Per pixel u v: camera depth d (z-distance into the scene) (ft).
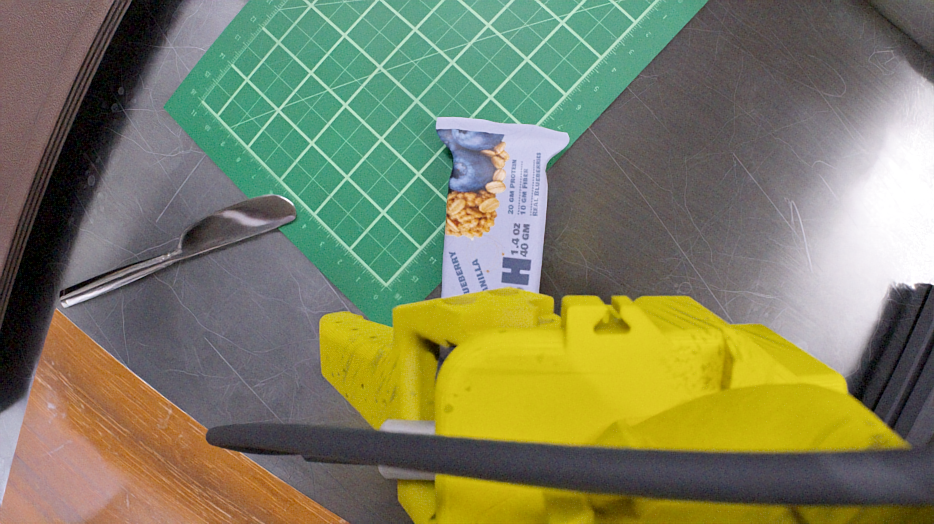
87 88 0.950
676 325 0.273
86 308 1.055
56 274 1.058
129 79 1.004
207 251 1.013
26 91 0.976
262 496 1.042
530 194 0.883
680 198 0.921
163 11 0.986
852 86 0.869
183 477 1.059
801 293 0.910
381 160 0.959
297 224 0.983
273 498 1.040
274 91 0.968
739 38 0.886
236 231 0.990
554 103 0.922
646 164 0.922
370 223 0.969
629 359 0.261
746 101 0.894
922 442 0.776
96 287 1.028
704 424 0.188
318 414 1.017
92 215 1.036
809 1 0.864
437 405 0.271
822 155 0.887
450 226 0.904
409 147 0.952
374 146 0.958
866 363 0.905
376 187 0.963
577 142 0.931
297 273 0.998
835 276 0.901
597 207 0.936
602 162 0.929
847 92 0.871
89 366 1.063
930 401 0.770
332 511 1.032
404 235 0.965
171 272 1.025
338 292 0.993
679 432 0.195
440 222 0.957
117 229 1.031
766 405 0.174
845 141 0.879
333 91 0.958
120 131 1.015
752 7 0.878
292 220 0.977
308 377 1.012
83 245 1.044
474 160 0.896
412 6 0.932
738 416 0.179
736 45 0.888
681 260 0.929
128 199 1.024
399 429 0.344
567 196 0.940
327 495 1.030
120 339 1.051
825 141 0.884
